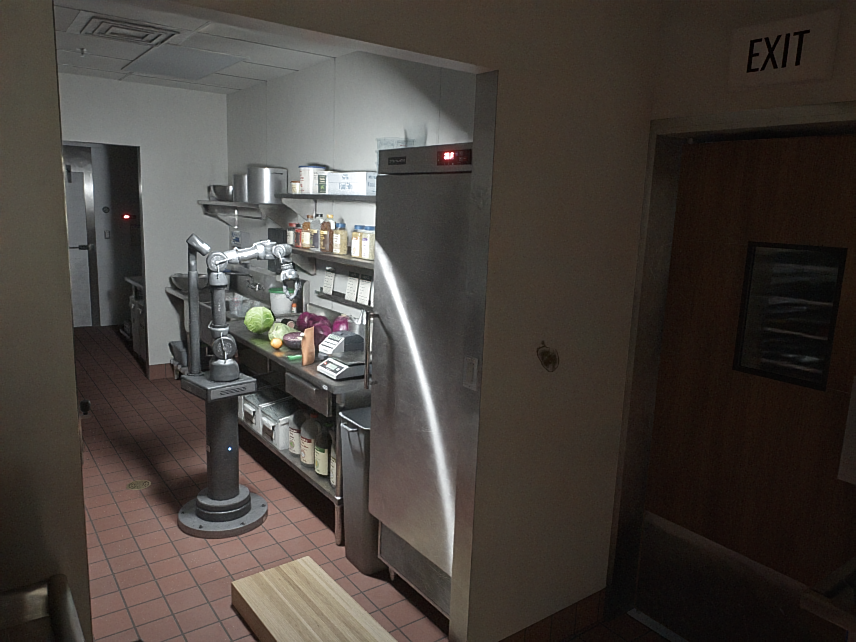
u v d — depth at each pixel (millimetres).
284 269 3370
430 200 2382
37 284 1332
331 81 4441
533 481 2385
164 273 6062
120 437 4686
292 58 4438
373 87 4011
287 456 3782
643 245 2507
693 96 2298
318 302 4861
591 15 2160
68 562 1459
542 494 2429
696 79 2284
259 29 1600
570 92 2162
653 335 2634
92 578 2966
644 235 2500
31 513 1397
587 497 2603
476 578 2287
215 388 3297
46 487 1406
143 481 3980
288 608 2642
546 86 2092
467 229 2221
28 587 1369
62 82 5326
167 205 5977
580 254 2329
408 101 3718
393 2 1712
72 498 1442
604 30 2210
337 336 3550
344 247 4067
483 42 1911
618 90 2304
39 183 1305
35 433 1376
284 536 3400
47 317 1353
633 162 2422
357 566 3117
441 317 2381
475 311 2131
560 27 2085
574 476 2528
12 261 1299
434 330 2423
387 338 2699
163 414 5210
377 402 2805
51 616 1363
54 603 1327
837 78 1923
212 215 6238
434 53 1815
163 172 5908
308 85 4727
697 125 2290
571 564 2614
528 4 1990
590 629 2741
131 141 5707
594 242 2365
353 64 4186
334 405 3237
